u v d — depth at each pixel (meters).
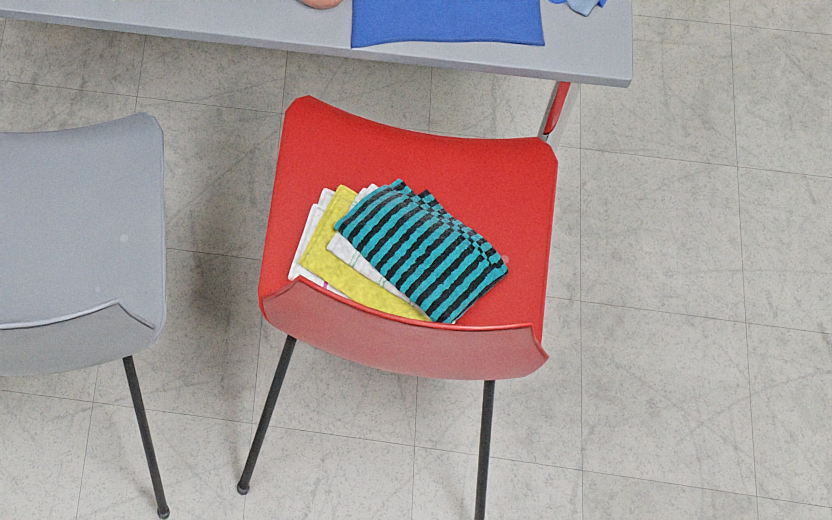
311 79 3.311
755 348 3.033
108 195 2.677
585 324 3.058
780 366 3.017
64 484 2.929
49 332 2.244
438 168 2.700
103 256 2.632
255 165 3.222
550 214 2.629
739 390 2.997
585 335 3.048
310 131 2.716
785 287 3.089
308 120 2.725
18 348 2.309
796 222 3.150
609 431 2.963
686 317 3.063
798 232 3.140
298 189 2.668
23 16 2.534
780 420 2.970
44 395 3.007
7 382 3.020
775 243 3.130
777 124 3.248
